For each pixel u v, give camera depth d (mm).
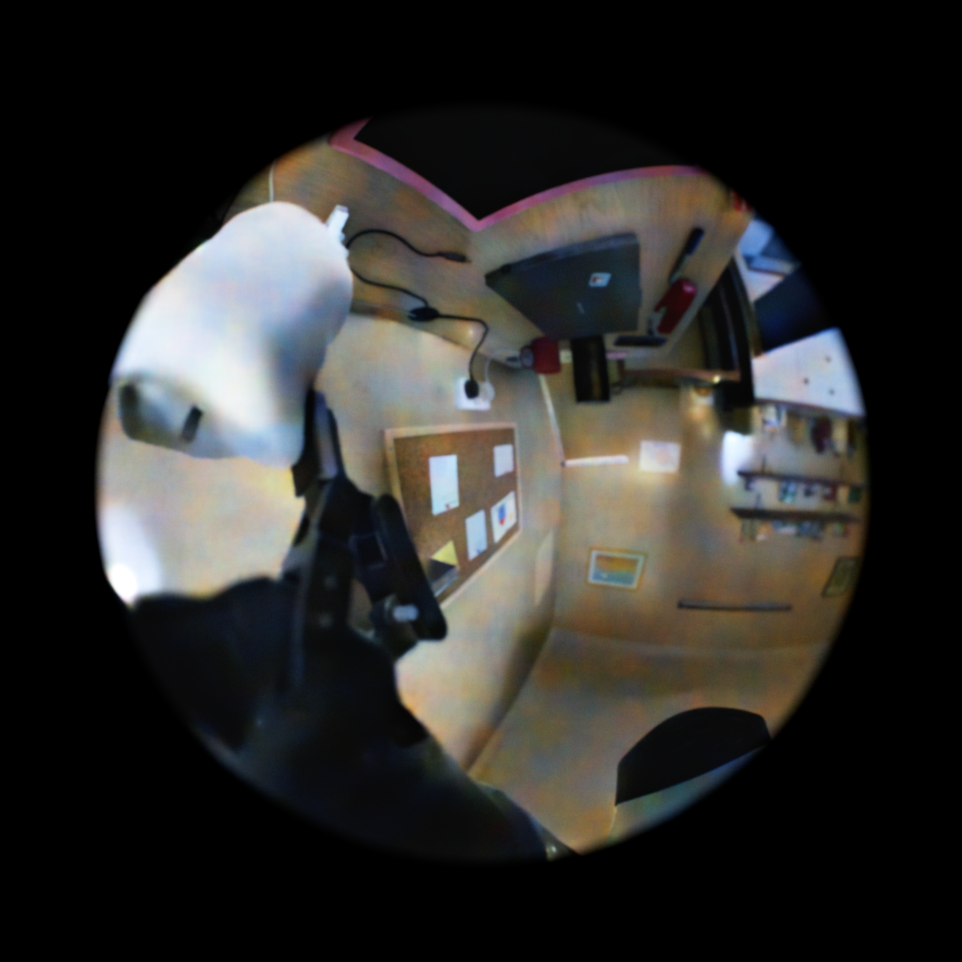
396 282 261
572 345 543
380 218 131
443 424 588
